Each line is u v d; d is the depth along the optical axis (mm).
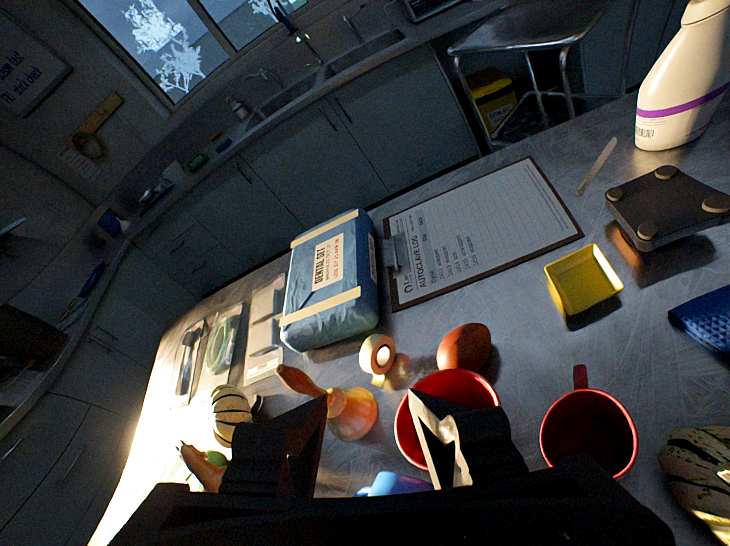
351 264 595
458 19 1407
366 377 522
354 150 1965
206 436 610
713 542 247
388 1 1613
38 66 1881
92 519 1438
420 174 2105
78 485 1434
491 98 1810
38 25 1770
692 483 227
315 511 71
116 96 2005
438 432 134
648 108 433
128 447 1672
